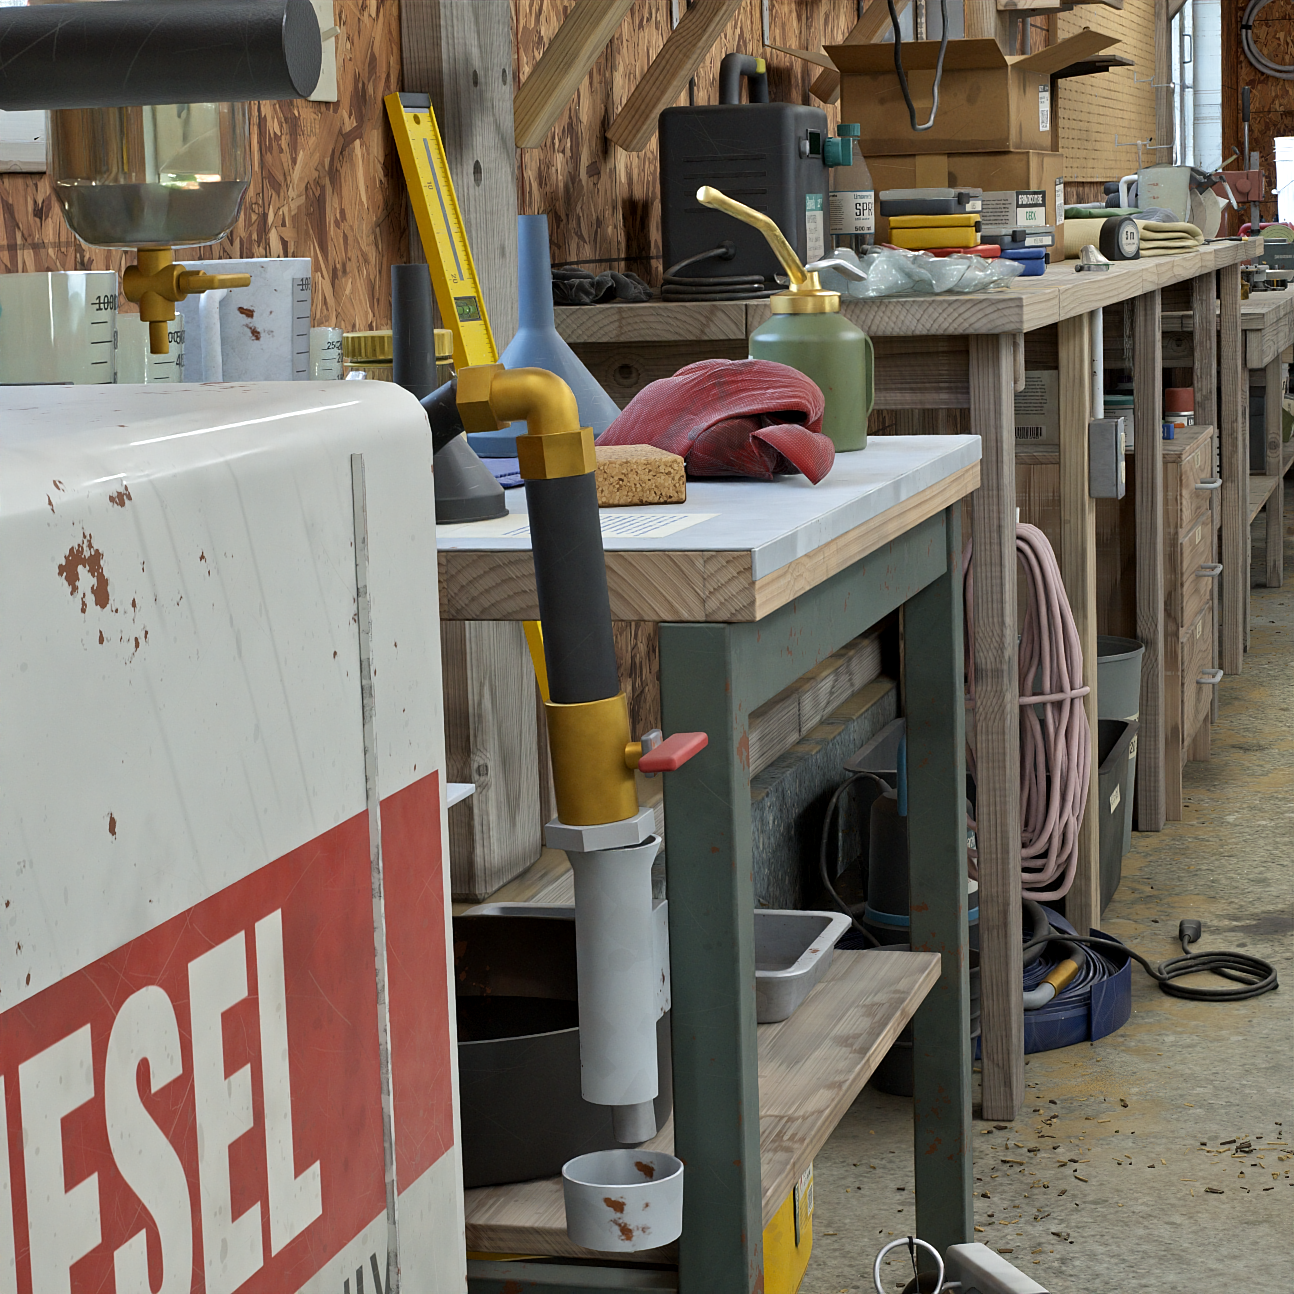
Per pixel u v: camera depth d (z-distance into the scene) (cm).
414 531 109.1
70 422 92.4
